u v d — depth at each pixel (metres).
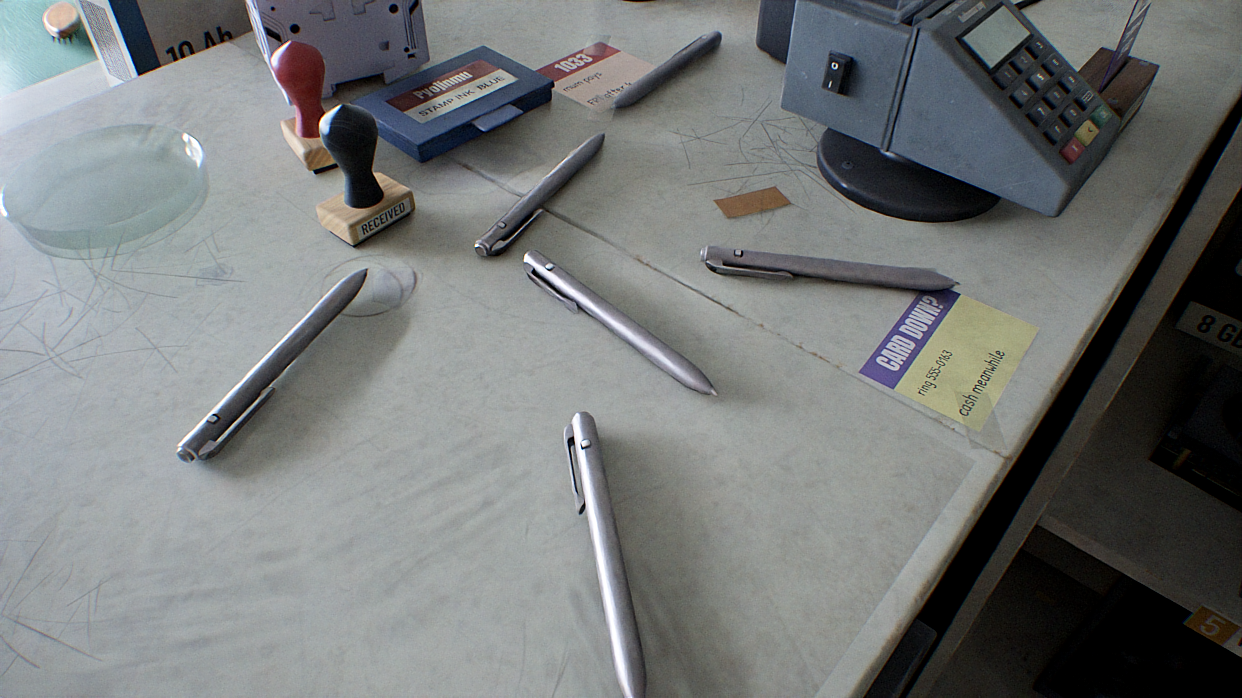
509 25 0.667
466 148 0.543
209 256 0.465
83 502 0.352
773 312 0.439
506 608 0.322
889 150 0.490
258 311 0.435
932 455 0.376
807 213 0.499
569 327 0.430
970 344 0.424
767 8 0.615
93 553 0.336
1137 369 0.874
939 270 0.465
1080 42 0.664
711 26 0.670
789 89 0.511
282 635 0.313
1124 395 0.848
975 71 0.437
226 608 0.320
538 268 0.448
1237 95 0.611
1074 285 0.458
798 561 0.338
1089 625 0.955
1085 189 0.521
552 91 0.595
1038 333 0.431
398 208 0.478
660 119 0.571
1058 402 1.177
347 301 0.432
